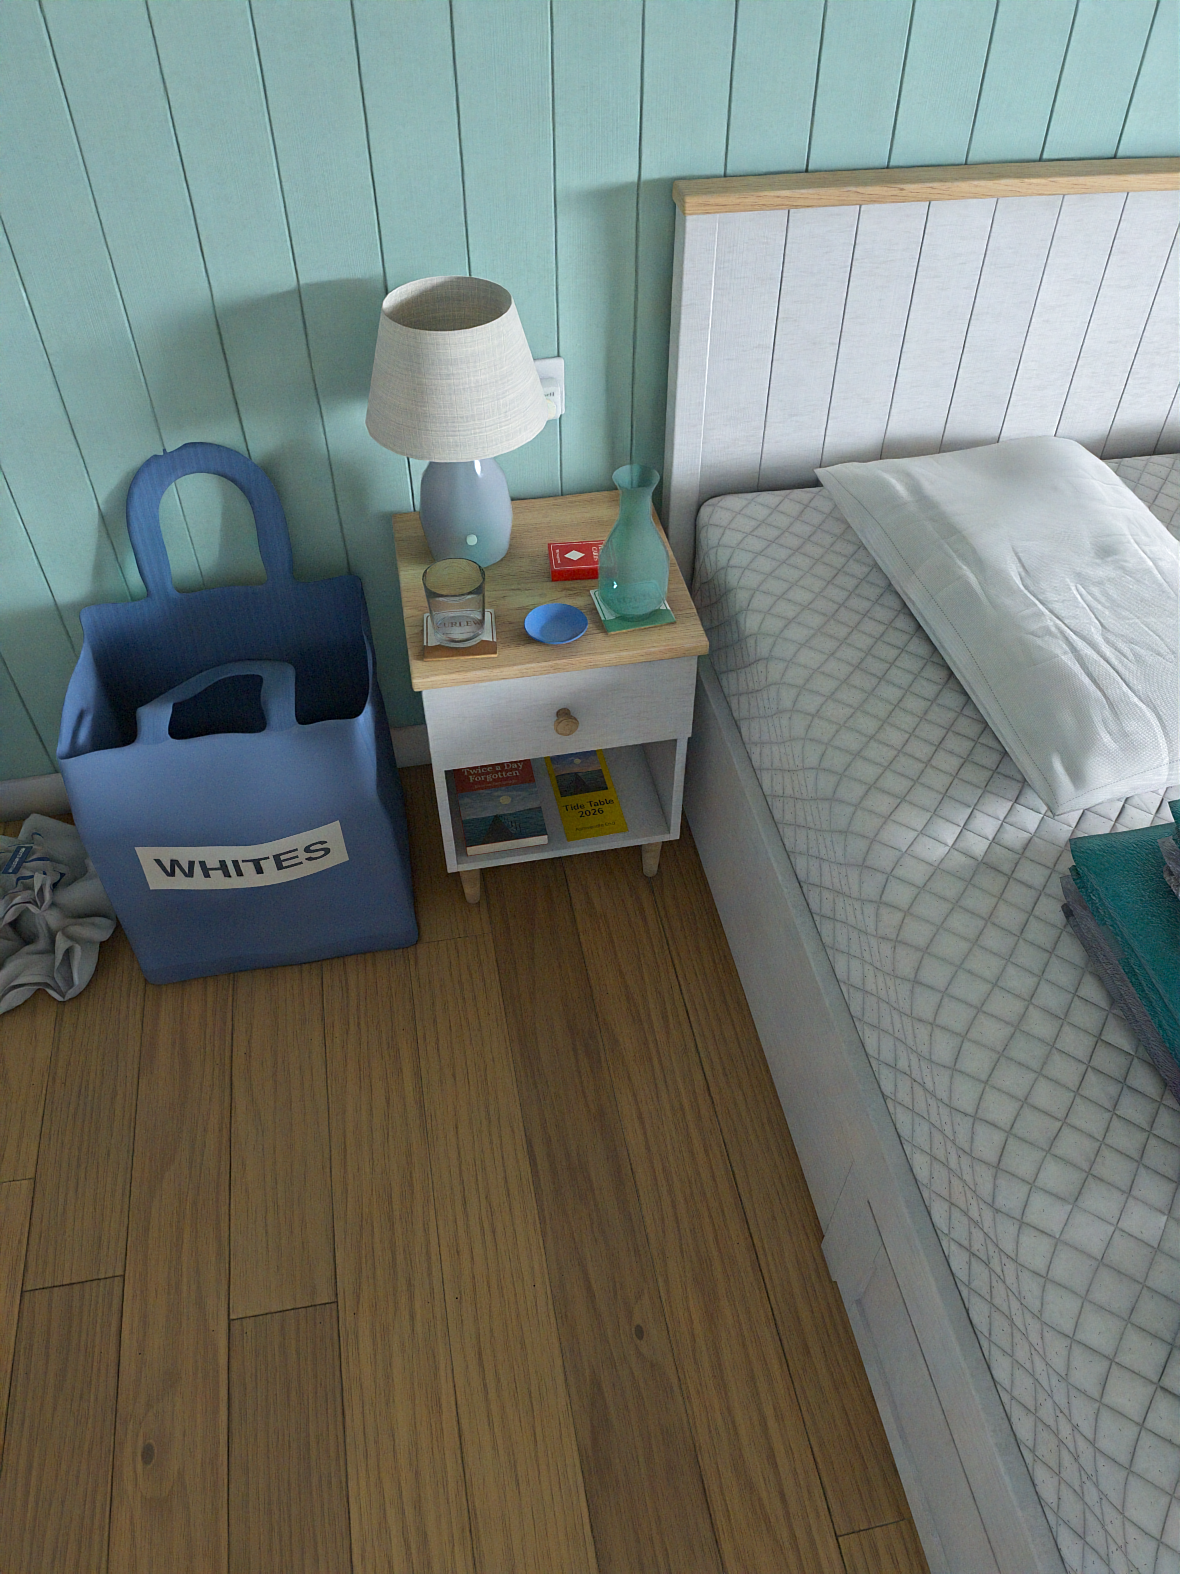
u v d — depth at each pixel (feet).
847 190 4.694
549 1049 5.640
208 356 4.959
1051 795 4.018
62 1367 4.599
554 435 5.566
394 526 5.554
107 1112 5.390
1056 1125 3.399
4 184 4.308
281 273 4.767
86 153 4.292
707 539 5.580
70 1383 4.557
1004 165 4.897
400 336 4.448
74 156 4.289
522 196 4.730
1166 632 4.375
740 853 5.439
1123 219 5.092
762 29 4.433
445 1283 4.857
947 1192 3.723
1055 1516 3.156
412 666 4.849
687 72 4.497
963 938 3.868
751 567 5.288
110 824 4.996
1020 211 4.981
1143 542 4.780
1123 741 4.073
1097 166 4.914
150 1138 5.303
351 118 4.392
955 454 5.421
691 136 4.680
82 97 4.153
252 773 5.026
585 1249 4.963
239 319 4.871
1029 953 3.839
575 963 5.985
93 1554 4.140
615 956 6.015
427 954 6.020
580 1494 4.304
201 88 4.213
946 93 4.735
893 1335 4.189
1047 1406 3.195
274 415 5.217
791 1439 4.436
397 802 6.042
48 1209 5.060
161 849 5.110
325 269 4.793
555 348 5.245
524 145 4.586
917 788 4.348
